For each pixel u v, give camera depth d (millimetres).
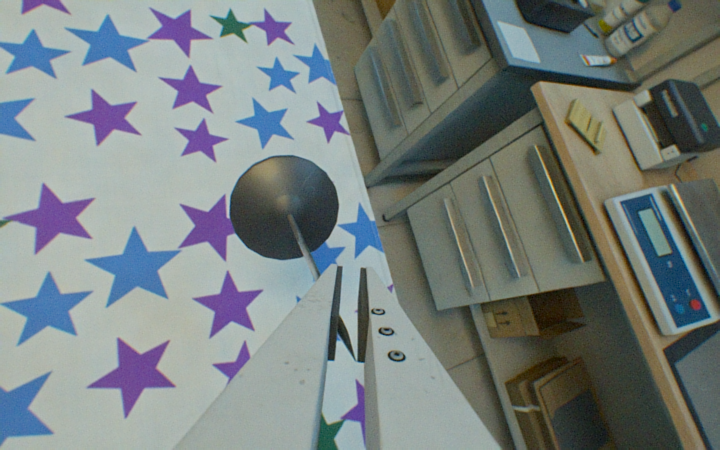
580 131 775
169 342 292
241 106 393
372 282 107
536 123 847
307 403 57
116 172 316
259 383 60
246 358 314
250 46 424
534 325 1117
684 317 654
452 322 1457
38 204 283
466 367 1416
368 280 109
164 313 297
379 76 1242
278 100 417
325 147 425
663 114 809
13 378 246
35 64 315
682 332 715
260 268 345
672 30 1041
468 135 1325
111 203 306
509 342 1323
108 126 325
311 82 448
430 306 1435
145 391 275
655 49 1080
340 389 341
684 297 664
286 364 66
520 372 1300
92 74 334
